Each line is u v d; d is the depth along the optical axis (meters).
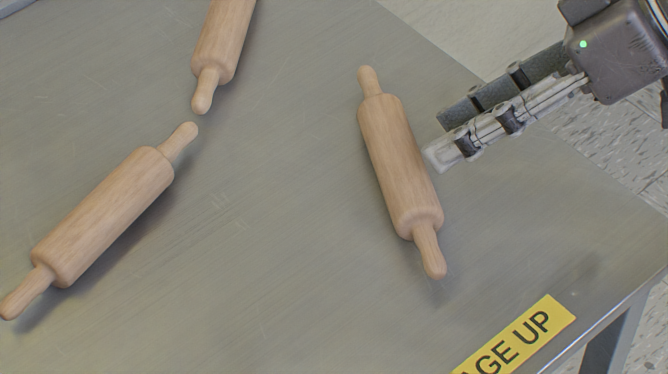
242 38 1.083
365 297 0.923
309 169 1.011
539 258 0.946
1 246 0.959
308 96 1.068
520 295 0.923
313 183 1.000
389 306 0.917
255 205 0.985
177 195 0.993
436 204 0.937
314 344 0.895
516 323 0.905
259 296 0.924
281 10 1.146
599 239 0.958
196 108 1.026
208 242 0.960
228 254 0.952
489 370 0.878
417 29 1.871
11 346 0.896
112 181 0.949
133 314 0.914
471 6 1.943
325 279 0.934
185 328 0.905
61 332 0.904
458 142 0.906
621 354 1.069
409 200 0.934
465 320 0.908
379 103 1.004
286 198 0.990
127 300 0.923
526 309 0.914
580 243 0.956
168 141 0.995
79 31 1.129
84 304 0.921
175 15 1.143
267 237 0.963
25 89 1.078
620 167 2.269
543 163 1.013
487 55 2.080
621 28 0.833
